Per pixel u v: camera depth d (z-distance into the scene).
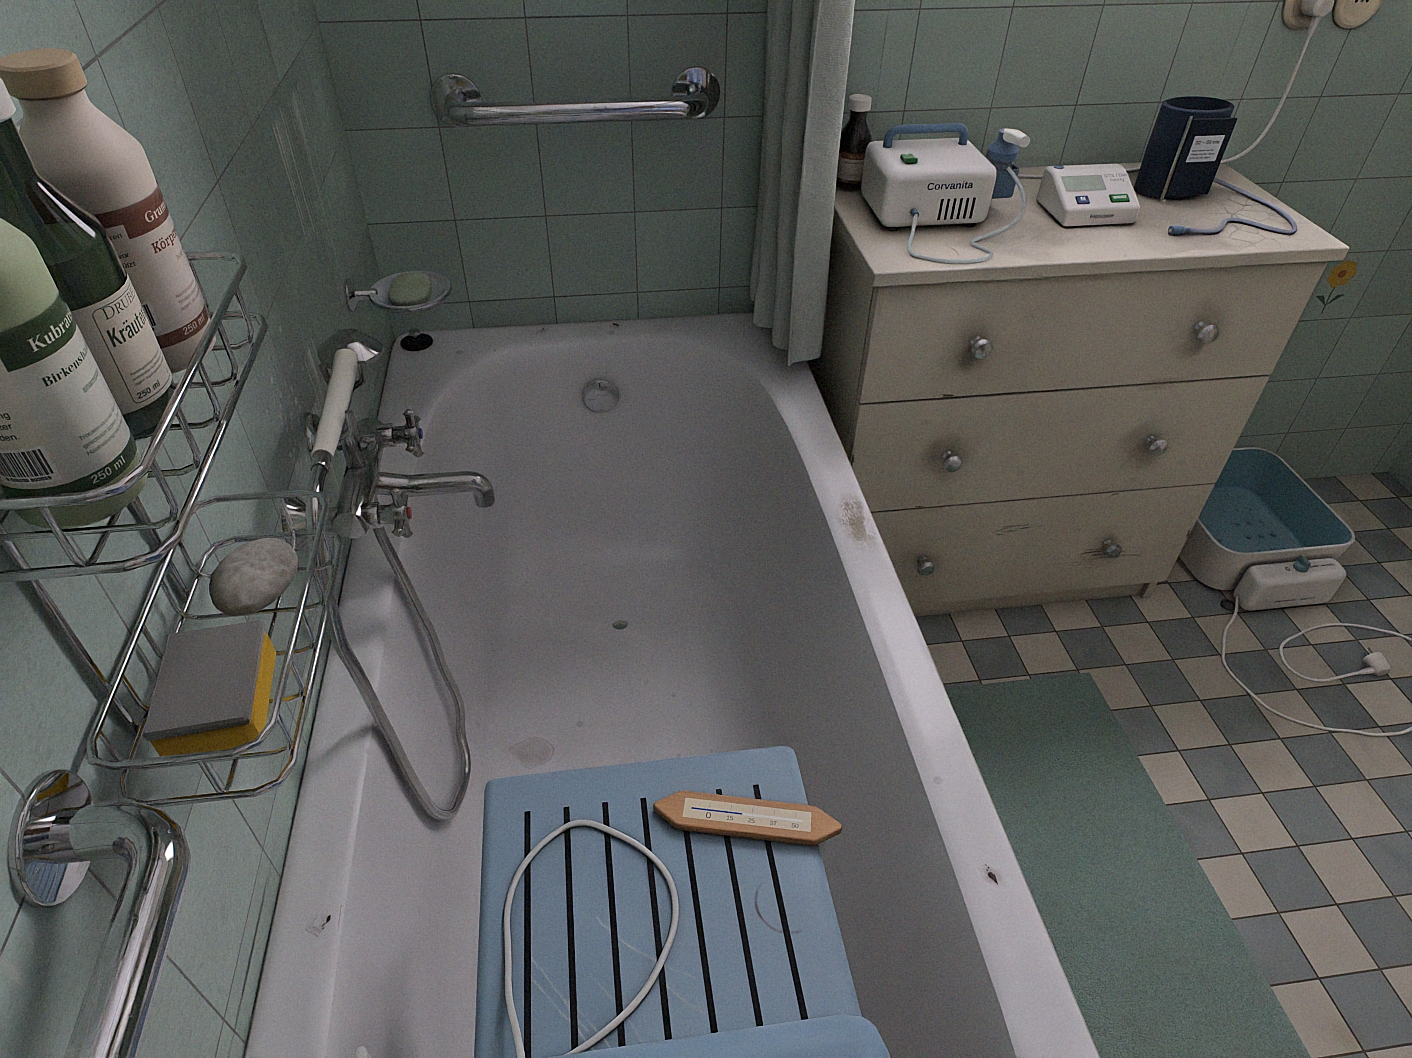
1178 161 1.444
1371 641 1.851
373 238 1.524
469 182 1.485
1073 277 1.356
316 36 1.287
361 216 1.470
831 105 1.257
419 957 1.073
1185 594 1.943
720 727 1.526
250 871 0.820
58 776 0.540
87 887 0.570
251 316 0.640
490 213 1.523
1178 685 1.762
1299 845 1.517
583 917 0.863
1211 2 1.457
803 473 1.384
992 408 1.502
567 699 1.566
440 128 1.423
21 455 0.437
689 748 1.497
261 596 0.695
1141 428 1.577
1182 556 1.999
